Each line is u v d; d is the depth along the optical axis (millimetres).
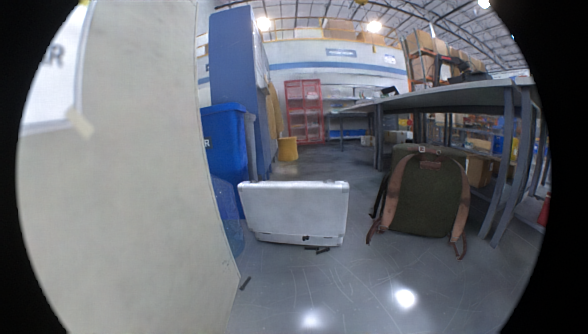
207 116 846
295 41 4198
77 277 62
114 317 85
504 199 379
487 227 399
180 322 205
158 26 185
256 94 1350
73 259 65
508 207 277
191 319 240
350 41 4080
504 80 197
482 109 637
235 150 918
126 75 153
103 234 120
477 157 605
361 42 4056
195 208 374
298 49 4288
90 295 68
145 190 216
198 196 395
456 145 2317
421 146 573
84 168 102
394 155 673
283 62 4443
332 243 734
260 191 660
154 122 240
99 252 106
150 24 162
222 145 901
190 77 350
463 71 642
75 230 79
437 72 926
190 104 365
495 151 1607
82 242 85
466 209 400
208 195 451
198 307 282
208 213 438
